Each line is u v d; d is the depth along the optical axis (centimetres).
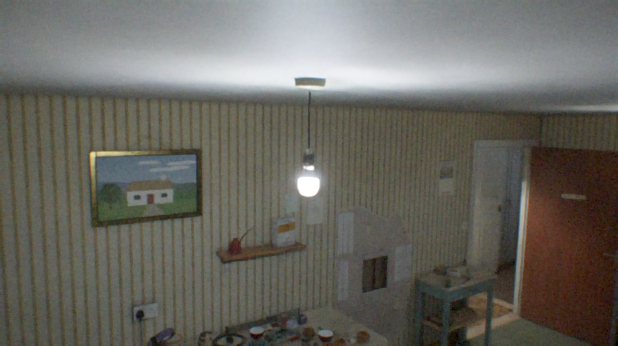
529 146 520.6
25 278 247.0
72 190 255.7
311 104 328.2
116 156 264.8
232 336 310.1
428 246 432.7
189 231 297.2
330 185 358.7
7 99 234.0
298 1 46.2
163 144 280.6
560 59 83.3
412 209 414.7
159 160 280.5
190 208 294.9
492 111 428.4
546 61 86.3
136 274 280.8
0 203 237.0
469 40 66.1
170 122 282.8
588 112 404.6
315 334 314.0
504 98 211.5
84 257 262.9
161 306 291.8
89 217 262.2
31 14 53.5
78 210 258.5
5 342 244.7
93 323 269.4
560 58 82.1
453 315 435.6
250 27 59.5
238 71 113.6
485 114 461.1
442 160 431.1
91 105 256.7
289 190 337.6
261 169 322.5
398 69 103.8
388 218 398.6
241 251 310.2
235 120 307.3
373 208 387.3
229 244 314.5
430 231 432.1
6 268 241.5
